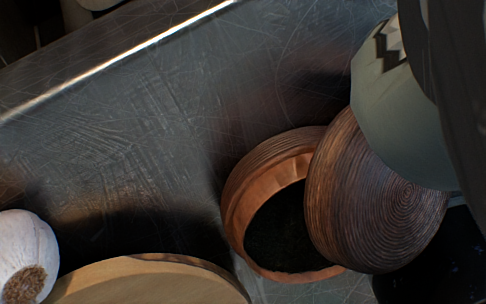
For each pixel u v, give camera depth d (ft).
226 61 1.398
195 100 1.432
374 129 0.244
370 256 1.444
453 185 0.244
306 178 1.428
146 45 1.348
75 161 1.449
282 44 1.405
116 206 1.536
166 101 1.419
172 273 1.525
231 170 1.551
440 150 0.228
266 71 1.431
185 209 1.583
